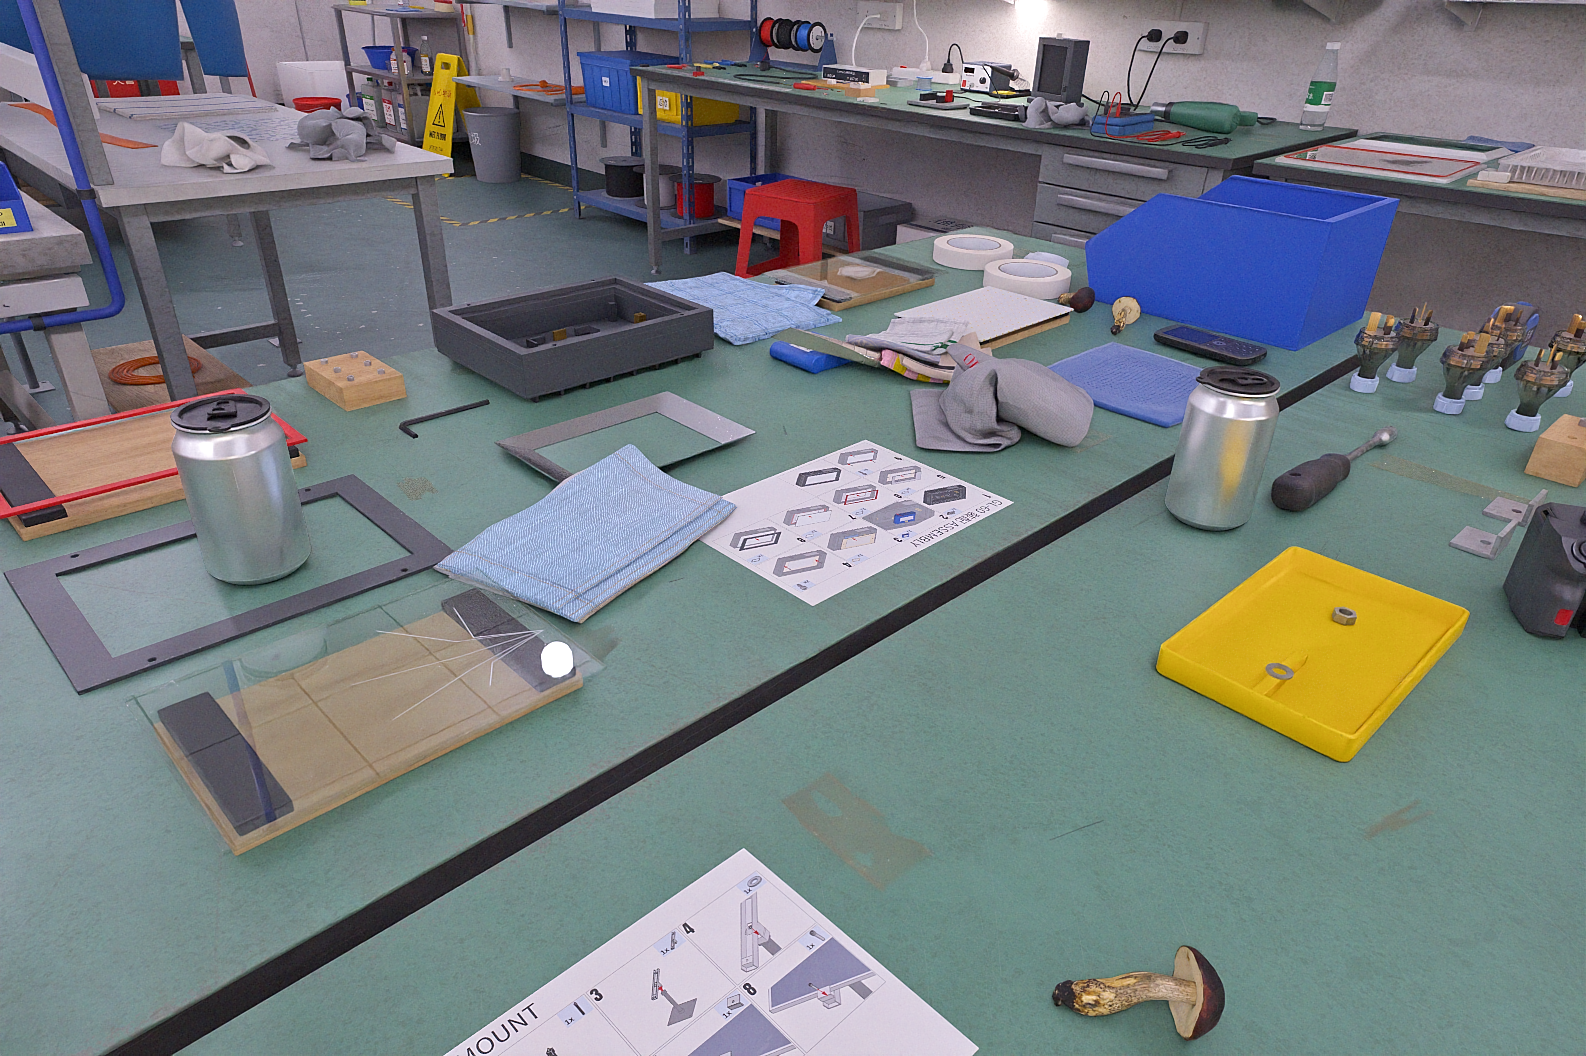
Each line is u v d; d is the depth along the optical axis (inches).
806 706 24.80
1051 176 112.66
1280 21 118.18
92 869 20.03
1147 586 30.10
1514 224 85.20
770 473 35.93
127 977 18.02
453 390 41.71
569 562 29.25
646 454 36.99
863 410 41.21
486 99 242.41
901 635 27.53
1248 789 22.81
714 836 21.08
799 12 167.24
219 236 181.04
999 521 33.33
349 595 28.30
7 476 32.46
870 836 21.21
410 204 208.50
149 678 25.10
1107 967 18.67
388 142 86.31
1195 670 25.52
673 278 168.48
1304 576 30.64
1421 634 28.16
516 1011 17.53
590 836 20.99
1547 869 21.15
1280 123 119.10
